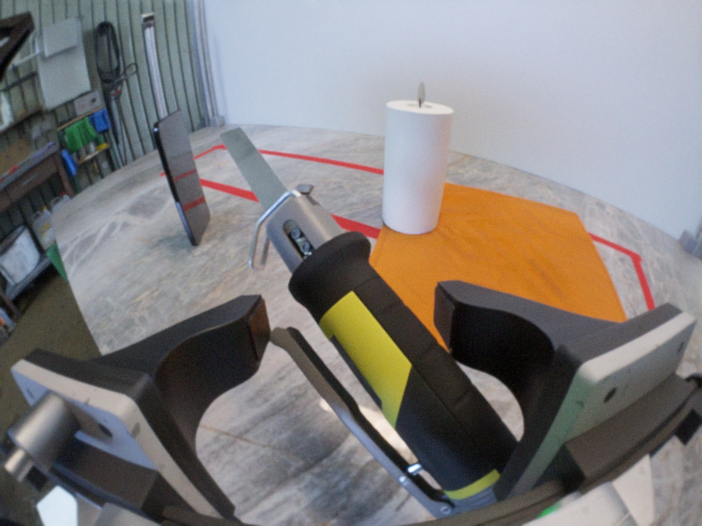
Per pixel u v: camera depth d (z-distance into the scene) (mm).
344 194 432
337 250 90
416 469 75
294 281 94
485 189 447
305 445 167
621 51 242
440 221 369
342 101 660
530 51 366
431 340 81
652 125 277
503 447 62
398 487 141
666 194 318
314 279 90
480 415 68
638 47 208
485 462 61
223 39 692
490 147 539
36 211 1226
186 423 56
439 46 460
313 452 163
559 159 460
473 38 413
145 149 2000
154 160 683
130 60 1477
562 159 456
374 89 598
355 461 158
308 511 129
